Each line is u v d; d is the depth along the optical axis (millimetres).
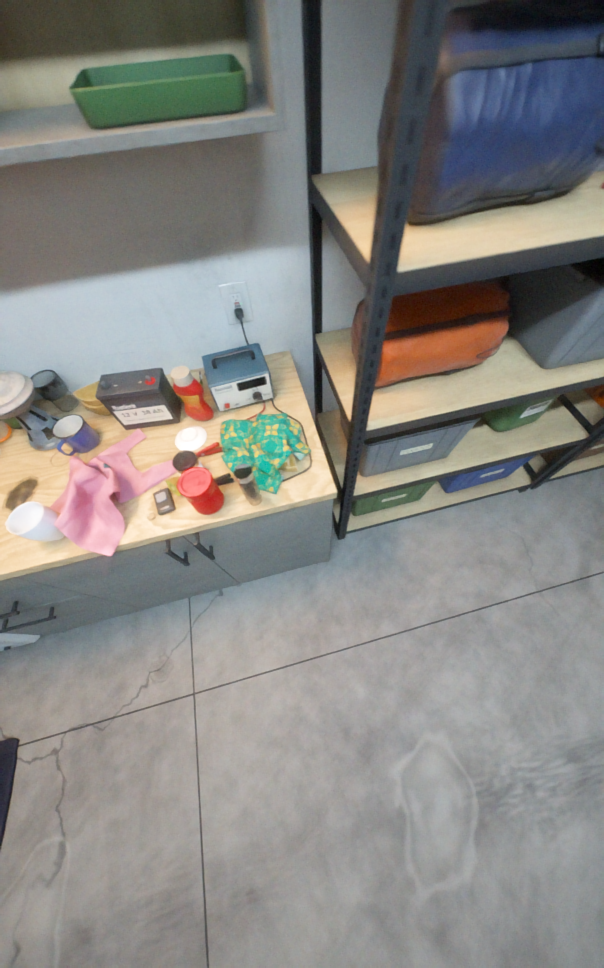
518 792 1179
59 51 516
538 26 437
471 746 1250
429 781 1203
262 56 473
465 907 1045
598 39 449
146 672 1419
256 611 1533
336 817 1163
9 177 630
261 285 928
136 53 535
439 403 923
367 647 1438
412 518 1749
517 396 929
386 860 1104
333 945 1015
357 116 680
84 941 1037
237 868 1107
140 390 848
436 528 1715
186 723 1320
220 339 1042
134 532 802
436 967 986
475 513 1751
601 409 1428
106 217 716
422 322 804
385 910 1047
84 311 869
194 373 1096
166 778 1234
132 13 504
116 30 513
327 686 1368
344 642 1452
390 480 1280
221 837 1147
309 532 1126
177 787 1220
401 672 1385
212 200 738
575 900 1044
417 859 1103
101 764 1262
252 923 1043
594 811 1147
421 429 1069
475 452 1334
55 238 725
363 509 1581
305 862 1108
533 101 464
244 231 805
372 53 612
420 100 350
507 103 455
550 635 1437
